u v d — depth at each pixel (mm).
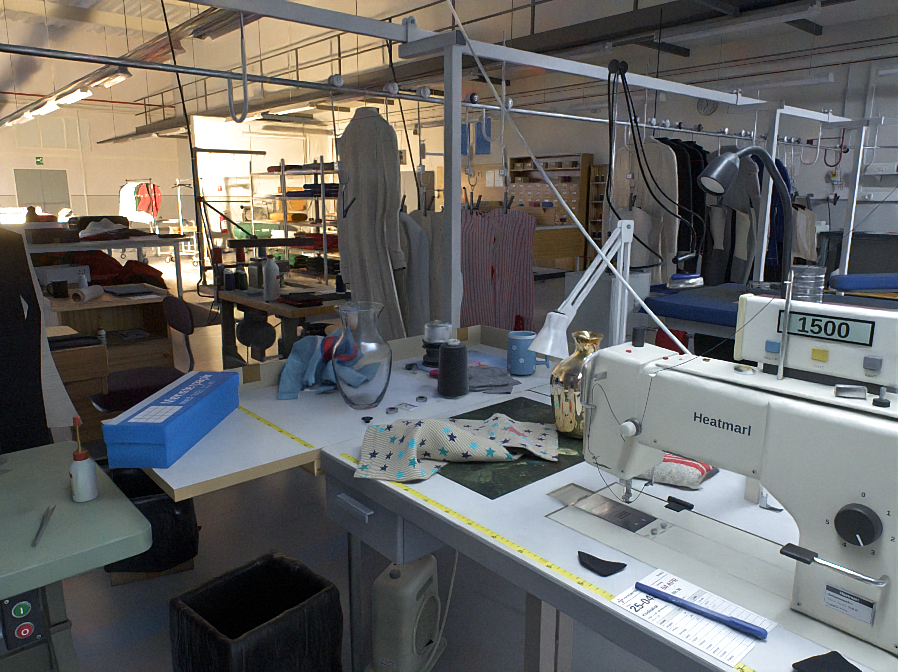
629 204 4153
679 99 9592
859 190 7997
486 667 1894
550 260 11271
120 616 2120
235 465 1168
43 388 2141
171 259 13149
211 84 21445
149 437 1138
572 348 1838
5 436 2082
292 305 3300
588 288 1441
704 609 748
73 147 22316
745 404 772
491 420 1345
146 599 2209
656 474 1090
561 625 1371
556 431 1317
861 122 5446
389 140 2600
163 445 1144
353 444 1266
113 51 22556
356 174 2866
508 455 1173
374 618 1803
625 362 888
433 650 1832
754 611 761
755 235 4949
